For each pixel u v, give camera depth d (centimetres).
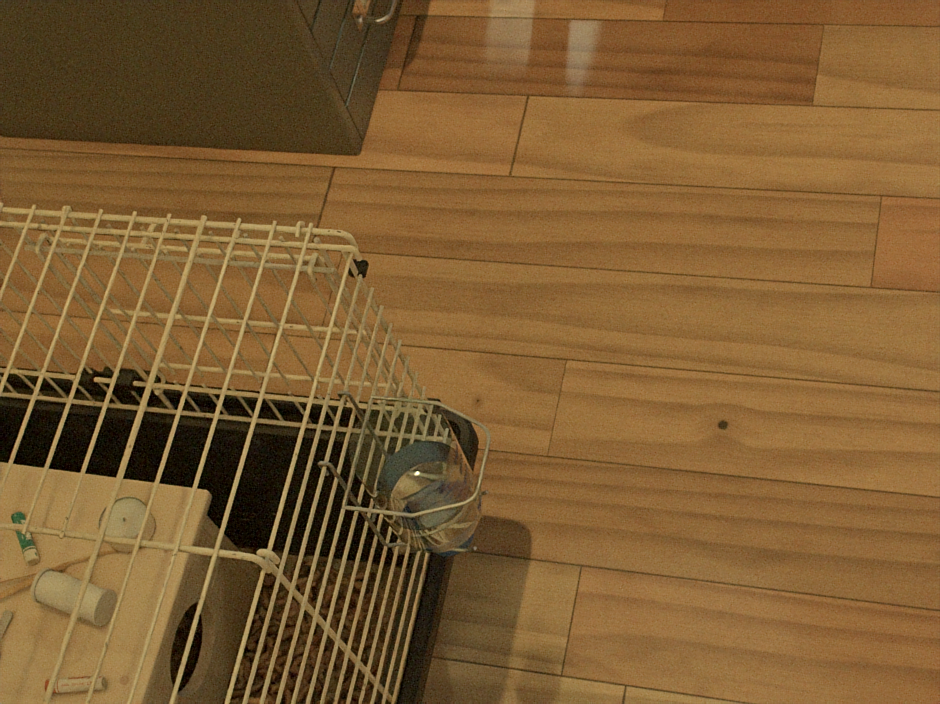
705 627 126.1
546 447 136.4
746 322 137.8
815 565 126.5
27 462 134.7
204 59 146.0
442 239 148.7
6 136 166.2
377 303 146.9
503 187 149.9
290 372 145.5
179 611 120.9
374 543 103.2
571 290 143.1
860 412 131.7
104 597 115.9
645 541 130.5
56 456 132.7
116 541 87.9
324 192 154.2
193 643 133.4
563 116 152.2
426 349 143.5
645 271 142.4
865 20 149.8
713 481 131.7
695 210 144.2
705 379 136.2
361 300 147.5
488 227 148.2
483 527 134.2
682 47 152.9
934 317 134.3
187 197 157.5
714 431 133.7
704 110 149.0
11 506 123.8
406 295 146.7
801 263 139.3
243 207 155.4
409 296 146.5
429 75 158.1
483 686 127.8
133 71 150.3
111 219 98.6
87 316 153.4
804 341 135.8
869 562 125.7
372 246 150.0
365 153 155.3
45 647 117.5
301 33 139.6
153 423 125.0
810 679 122.5
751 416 133.6
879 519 127.2
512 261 145.9
